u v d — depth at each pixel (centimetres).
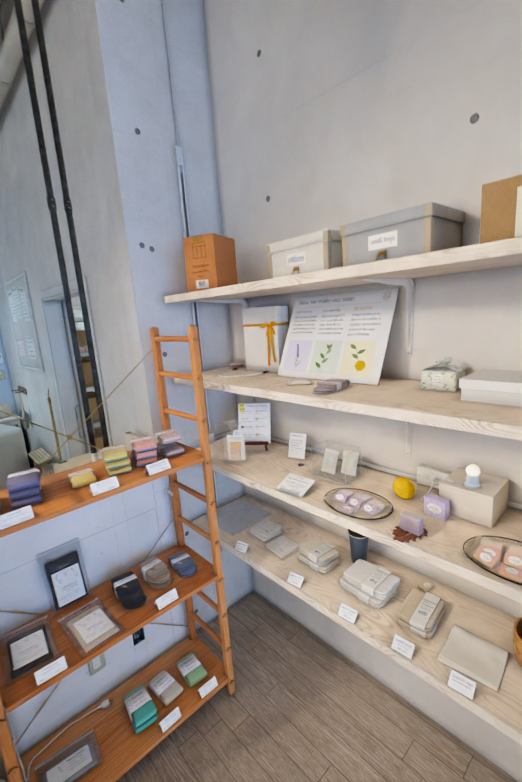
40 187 252.0
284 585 159.4
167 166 183.7
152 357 188.5
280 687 187.4
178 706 170.9
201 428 157.4
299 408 191.4
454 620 133.5
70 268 239.3
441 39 117.1
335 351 155.2
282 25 157.1
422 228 108.8
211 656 194.8
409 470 152.9
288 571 165.0
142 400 194.8
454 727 160.2
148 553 189.0
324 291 166.8
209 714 177.2
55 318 303.7
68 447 321.8
